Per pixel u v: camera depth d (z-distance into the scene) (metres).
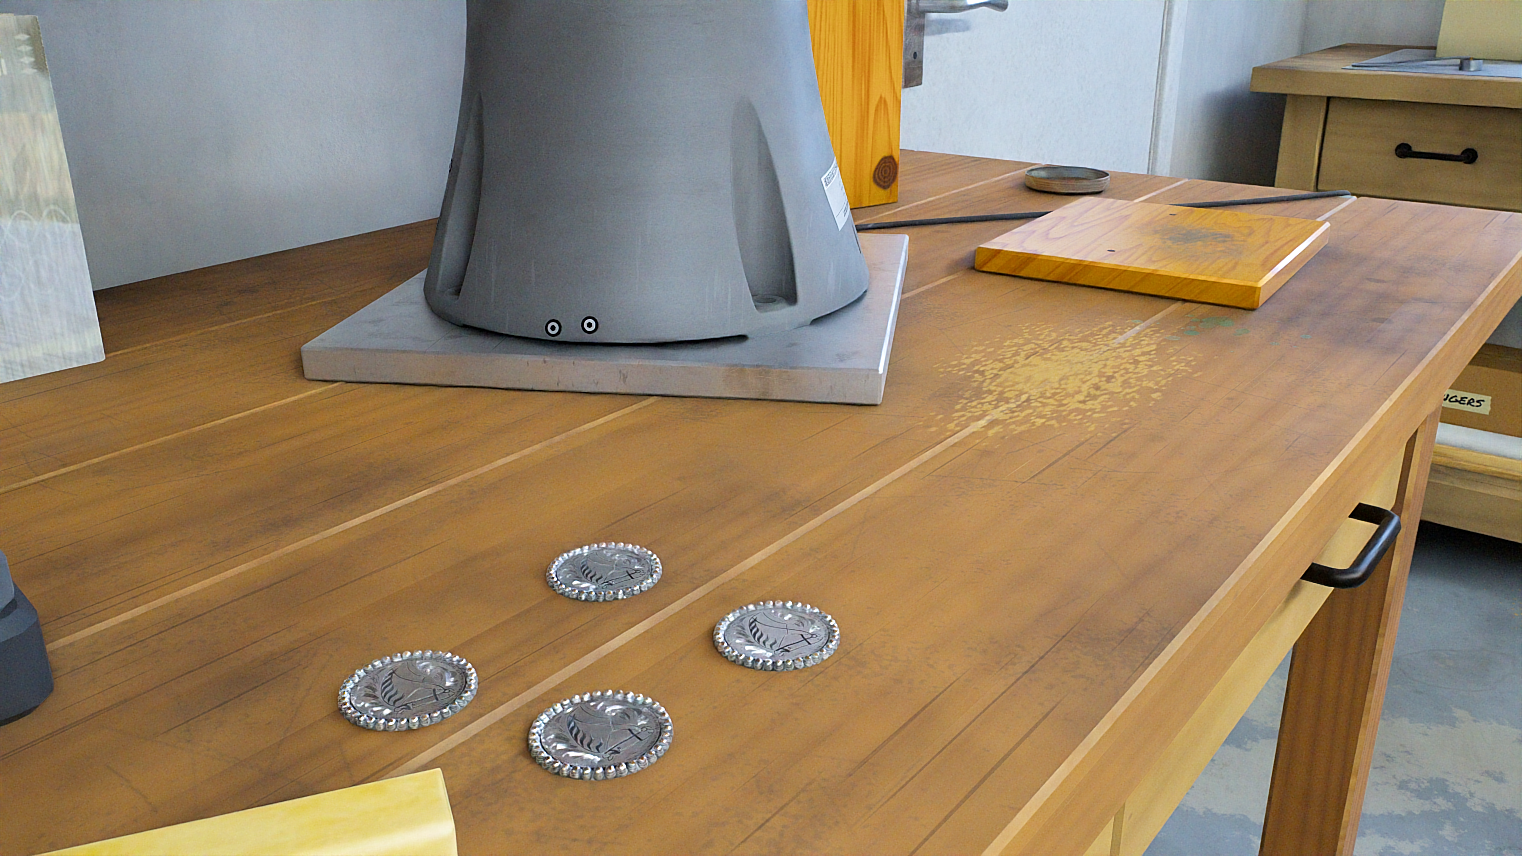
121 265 0.789
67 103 0.744
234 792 0.316
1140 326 0.682
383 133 0.919
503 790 0.316
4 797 0.315
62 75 0.738
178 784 0.319
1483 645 2.089
